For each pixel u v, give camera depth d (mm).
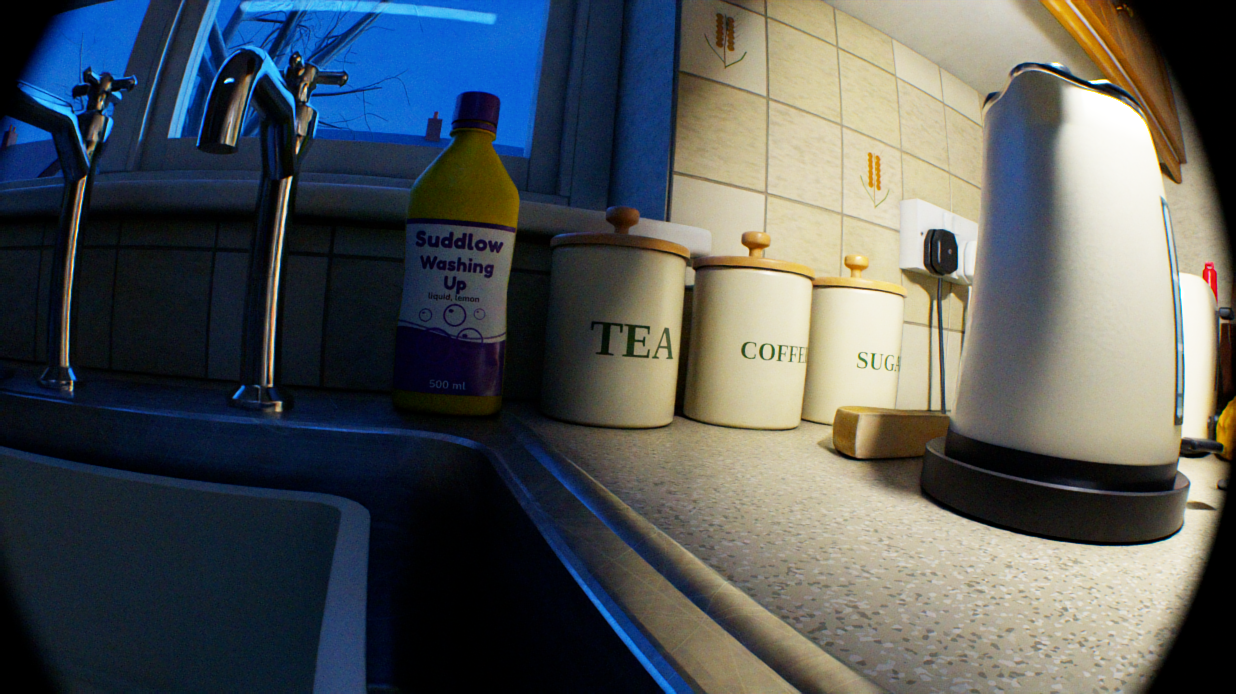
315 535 274
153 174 519
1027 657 97
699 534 202
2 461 197
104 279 381
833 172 622
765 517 225
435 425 353
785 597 148
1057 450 189
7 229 323
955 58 652
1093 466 175
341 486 317
